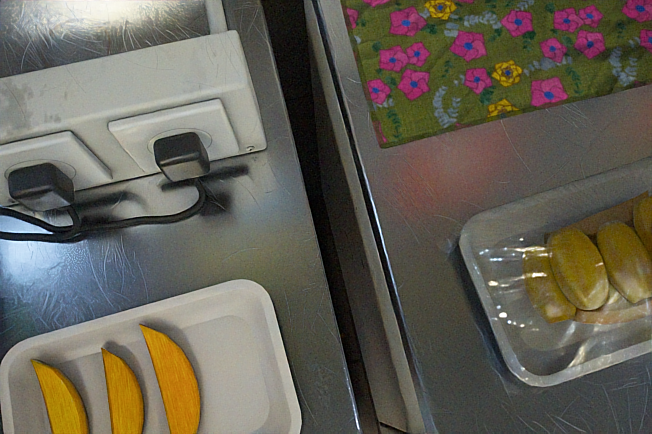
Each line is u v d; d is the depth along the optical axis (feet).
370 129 1.705
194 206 1.692
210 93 1.406
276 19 2.485
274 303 1.624
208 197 1.721
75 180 1.596
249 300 1.591
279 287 1.637
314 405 1.542
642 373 1.488
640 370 1.491
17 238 1.677
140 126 1.411
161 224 1.698
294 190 1.722
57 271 1.662
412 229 1.612
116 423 1.481
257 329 1.583
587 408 1.466
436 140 1.691
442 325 1.533
